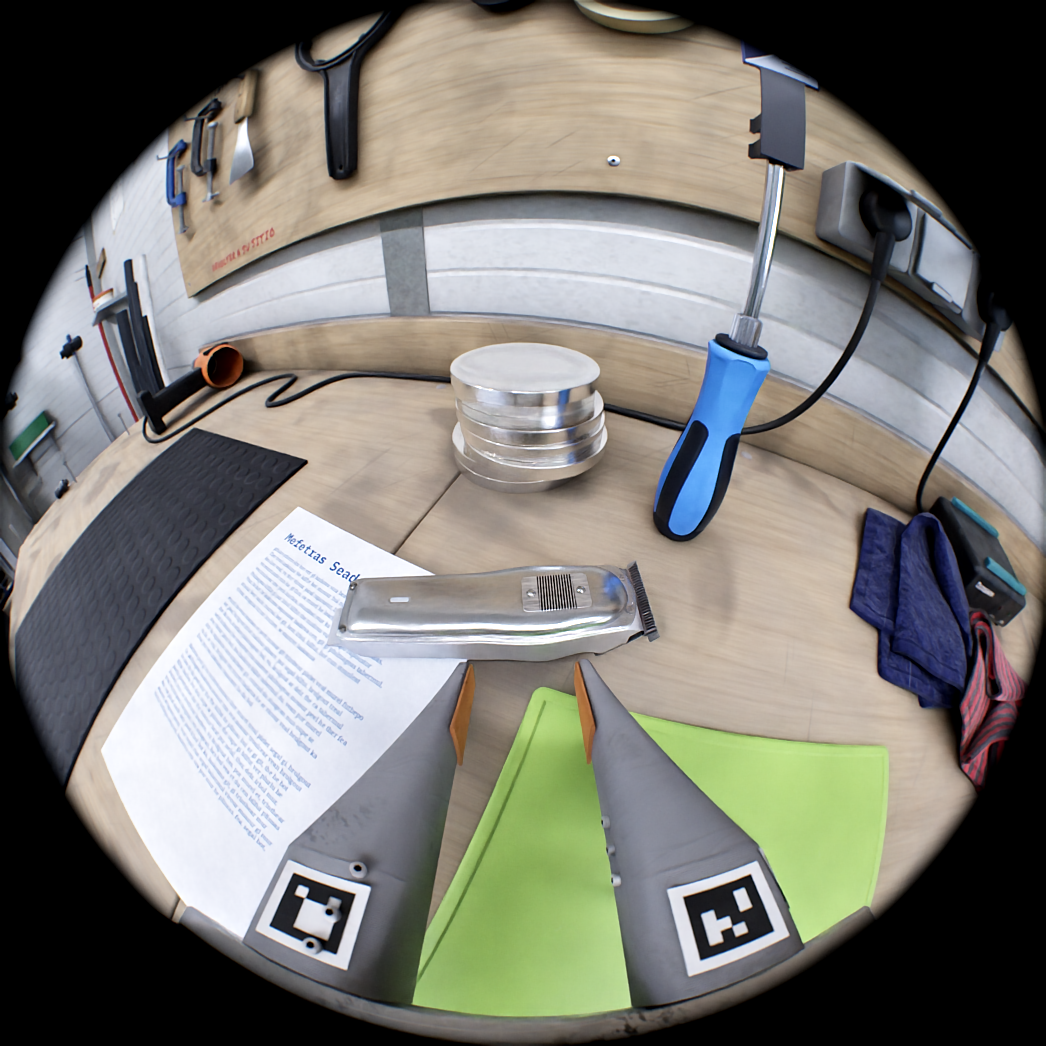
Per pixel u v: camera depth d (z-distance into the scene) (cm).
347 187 22.2
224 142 14.8
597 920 6.4
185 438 30.5
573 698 13.1
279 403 33.9
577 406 20.1
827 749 9.7
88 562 15.4
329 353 39.7
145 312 52.2
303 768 10.2
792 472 25.4
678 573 17.8
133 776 6.6
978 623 8.8
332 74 9.5
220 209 24.6
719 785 9.8
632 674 13.9
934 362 13.8
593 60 8.8
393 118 15.7
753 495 22.8
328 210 24.6
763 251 8.3
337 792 9.7
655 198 17.4
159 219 26.6
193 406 39.8
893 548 16.6
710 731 11.6
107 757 6.3
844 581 16.8
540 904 7.1
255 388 40.5
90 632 11.1
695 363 25.6
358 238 28.7
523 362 21.0
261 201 23.8
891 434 19.7
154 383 56.2
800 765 9.6
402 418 29.8
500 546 19.1
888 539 17.2
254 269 34.8
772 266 18.4
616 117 12.9
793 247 16.2
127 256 35.9
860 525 20.7
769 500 22.5
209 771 8.8
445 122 15.9
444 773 6.0
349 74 9.8
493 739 12.0
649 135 13.4
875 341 17.0
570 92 12.0
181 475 24.5
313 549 18.6
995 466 12.6
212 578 16.6
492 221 24.5
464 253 27.7
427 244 27.8
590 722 7.0
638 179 16.6
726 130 10.5
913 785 6.3
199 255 31.8
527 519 20.7
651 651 14.7
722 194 14.9
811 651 13.7
